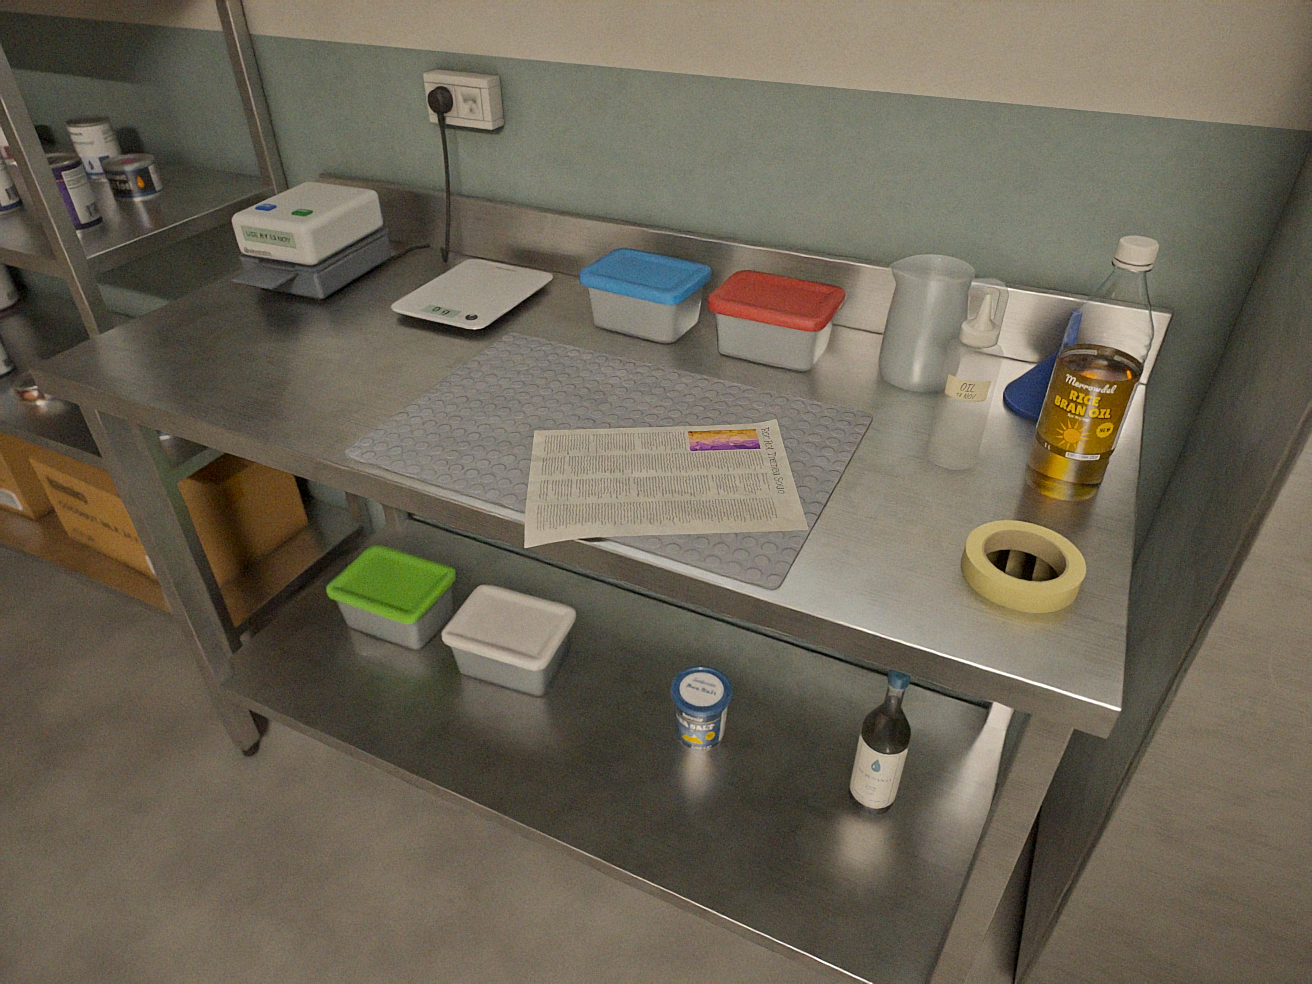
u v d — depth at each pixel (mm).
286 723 1587
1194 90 990
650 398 1141
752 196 1284
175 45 1614
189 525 1675
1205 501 984
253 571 1993
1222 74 971
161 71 1664
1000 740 1516
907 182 1179
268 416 1122
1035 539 882
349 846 1609
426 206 1534
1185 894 1041
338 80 1496
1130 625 1219
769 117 1213
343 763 1755
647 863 1340
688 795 1434
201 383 1192
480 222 1501
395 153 1526
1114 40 997
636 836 1376
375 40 1422
